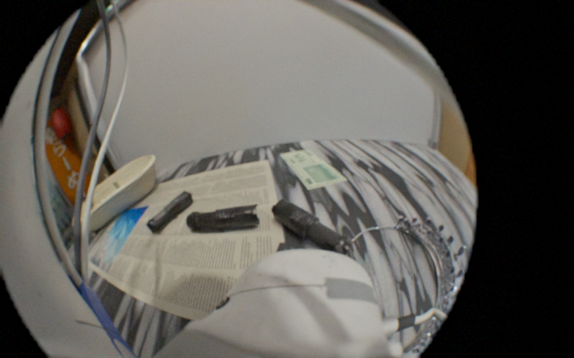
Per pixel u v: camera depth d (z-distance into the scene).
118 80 0.267
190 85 0.294
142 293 0.116
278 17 0.121
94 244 0.225
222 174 0.299
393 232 0.082
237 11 0.123
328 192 0.168
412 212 0.077
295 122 0.315
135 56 0.213
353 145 0.259
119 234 0.228
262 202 0.192
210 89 0.298
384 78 0.120
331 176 0.191
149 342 0.067
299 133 0.332
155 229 0.189
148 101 0.331
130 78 0.269
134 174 0.376
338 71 0.183
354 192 0.150
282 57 0.207
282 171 0.243
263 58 0.220
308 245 0.121
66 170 0.820
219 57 0.233
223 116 0.345
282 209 0.140
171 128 0.390
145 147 0.451
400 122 0.173
